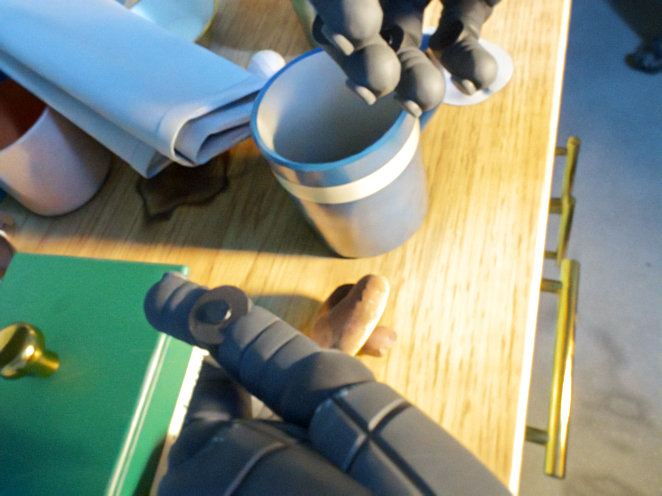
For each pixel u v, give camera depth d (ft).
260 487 0.262
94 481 0.683
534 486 3.237
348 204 0.891
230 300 0.386
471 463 0.265
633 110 4.312
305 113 1.043
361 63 0.404
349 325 0.848
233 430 0.297
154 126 0.979
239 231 1.197
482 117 1.147
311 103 1.035
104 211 1.368
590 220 3.963
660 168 3.997
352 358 0.334
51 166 1.267
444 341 0.931
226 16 1.640
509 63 1.192
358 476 0.262
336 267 1.073
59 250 1.347
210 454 0.287
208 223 1.238
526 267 0.952
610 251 3.803
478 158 1.098
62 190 1.320
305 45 1.453
